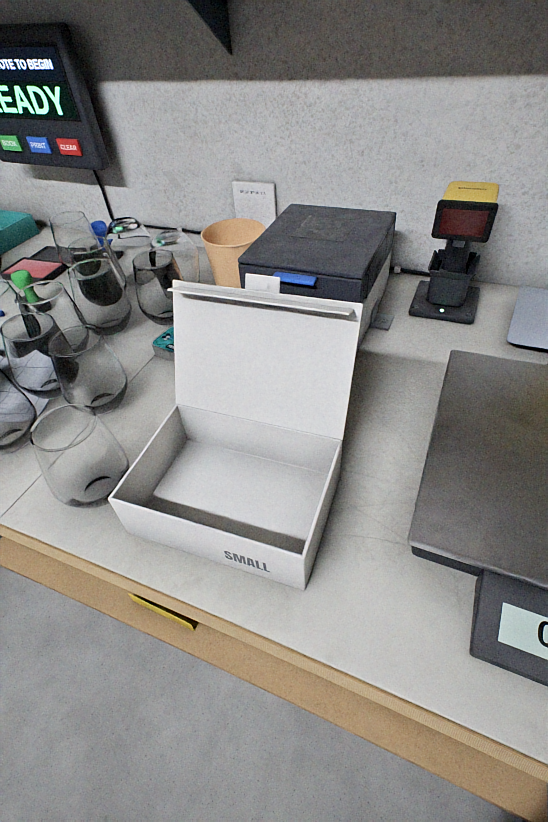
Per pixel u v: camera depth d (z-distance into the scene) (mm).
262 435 502
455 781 832
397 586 417
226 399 494
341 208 721
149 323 768
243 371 474
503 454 459
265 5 648
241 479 512
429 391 599
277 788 1017
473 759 852
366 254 603
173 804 1011
